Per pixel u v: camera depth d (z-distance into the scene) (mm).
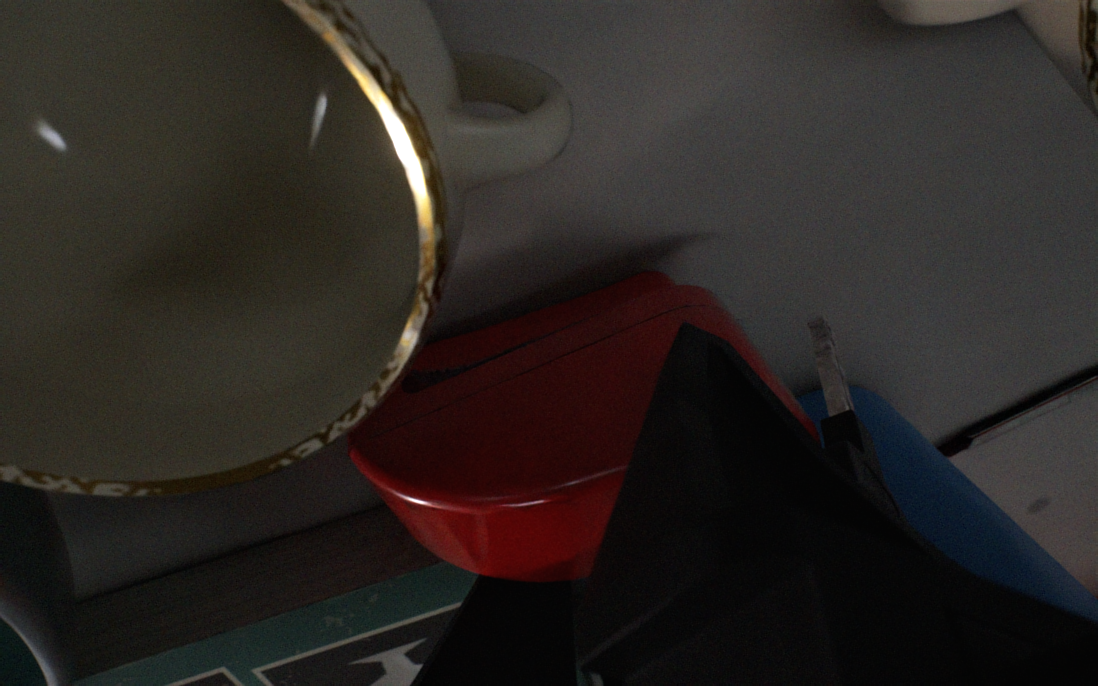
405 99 84
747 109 170
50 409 119
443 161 94
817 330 161
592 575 87
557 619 172
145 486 109
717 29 157
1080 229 214
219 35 132
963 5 103
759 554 61
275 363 140
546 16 149
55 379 126
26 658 161
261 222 152
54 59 129
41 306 132
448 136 97
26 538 129
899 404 244
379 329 131
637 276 188
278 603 205
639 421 144
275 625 204
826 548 63
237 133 143
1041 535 316
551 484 141
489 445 153
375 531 216
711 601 67
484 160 99
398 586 205
